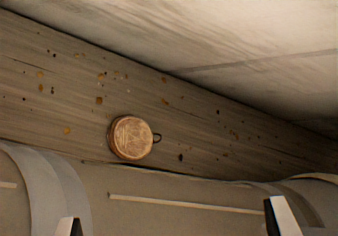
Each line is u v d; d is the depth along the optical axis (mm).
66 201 244
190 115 480
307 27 348
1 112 355
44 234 229
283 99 514
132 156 419
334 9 318
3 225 221
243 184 370
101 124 411
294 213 367
